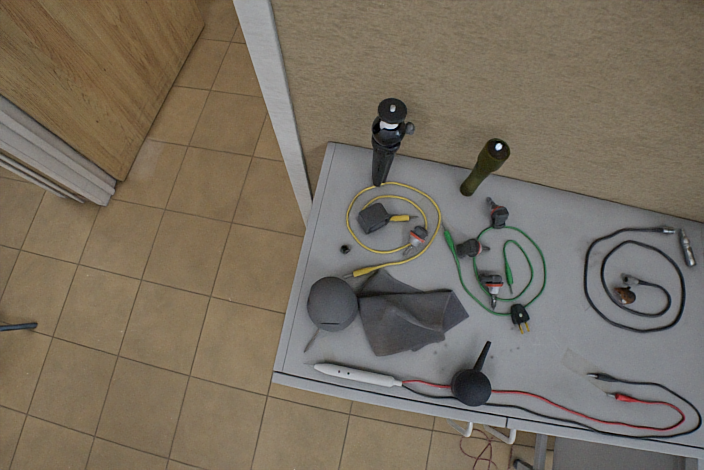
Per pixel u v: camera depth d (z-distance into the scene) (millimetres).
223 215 1535
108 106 1350
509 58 401
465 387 504
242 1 385
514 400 554
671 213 638
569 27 342
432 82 470
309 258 615
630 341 577
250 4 387
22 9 921
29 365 1361
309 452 1293
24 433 1292
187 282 1458
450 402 554
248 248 1497
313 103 572
